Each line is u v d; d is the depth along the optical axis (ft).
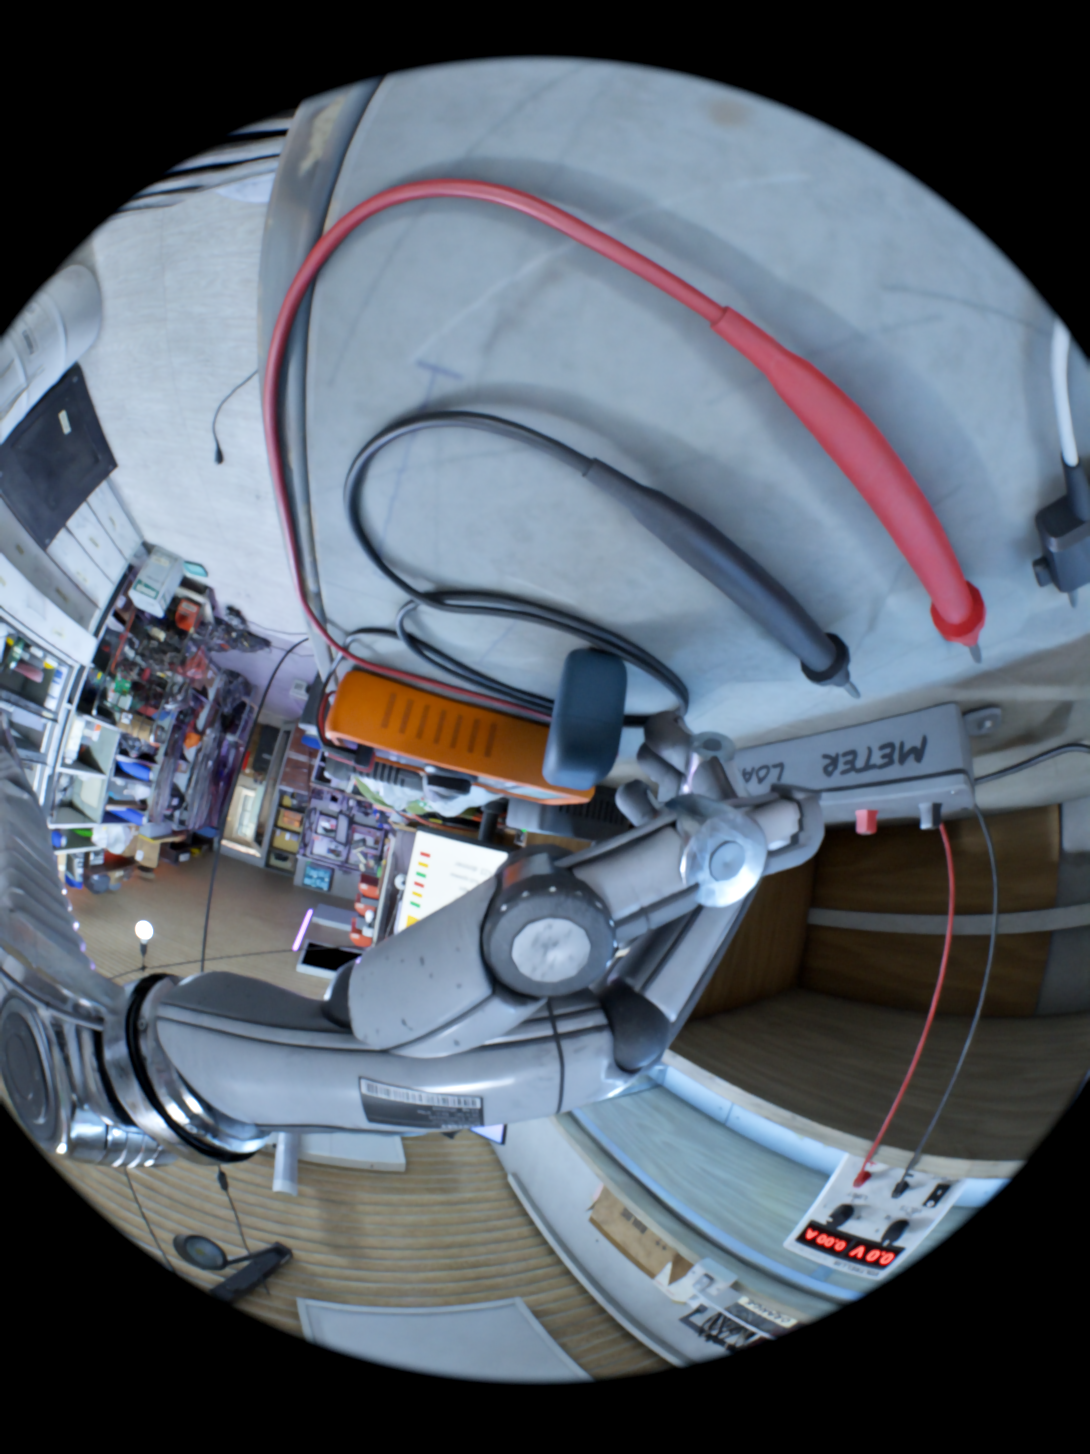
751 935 1.448
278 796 16.364
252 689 12.983
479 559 0.369
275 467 0.250
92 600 3.184
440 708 0.775
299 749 16.111
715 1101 1.564
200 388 1.843
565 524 0.304
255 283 1.068
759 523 0.249
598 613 0.423
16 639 1.796
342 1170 2.125
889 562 0.228
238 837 22.244
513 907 0.187
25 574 1.591
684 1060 0.908
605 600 0.397
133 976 3.478
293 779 15.727
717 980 1.320
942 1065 0.426
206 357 1.551
